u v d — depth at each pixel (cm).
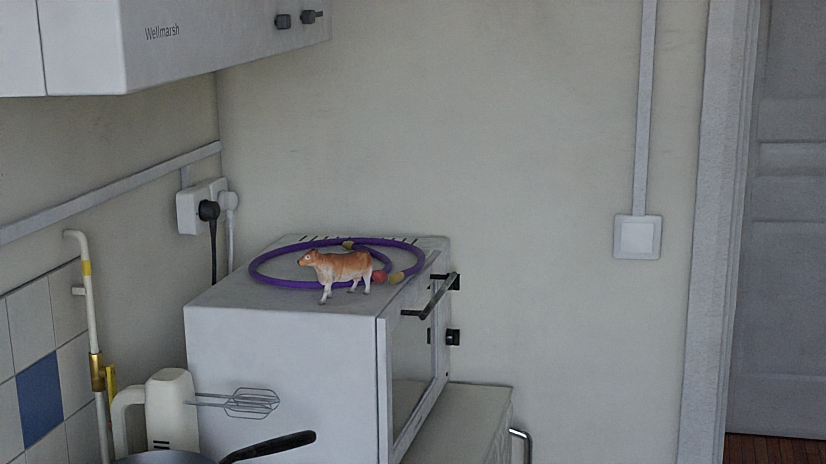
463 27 209.2
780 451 388.6
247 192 234.6
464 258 222.9
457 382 231.6
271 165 230.9
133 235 199.1
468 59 210.7
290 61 222.7
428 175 220.2
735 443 396.4
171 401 173.0
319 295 184.7
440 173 219.2
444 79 213.4
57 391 176.4
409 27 212.6
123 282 196.7
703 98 197.3
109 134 188.6
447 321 219.6
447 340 218.0
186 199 209.2
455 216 220.9
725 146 198.5
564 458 228.7
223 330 182.1
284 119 226.9
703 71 197.4
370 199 225.8
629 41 200.0
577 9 201.4
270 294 187.0
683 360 214.2
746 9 191.1
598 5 200.0
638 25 198.7
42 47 94.8
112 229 191.7
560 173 211.3
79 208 178.4
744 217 379.7
